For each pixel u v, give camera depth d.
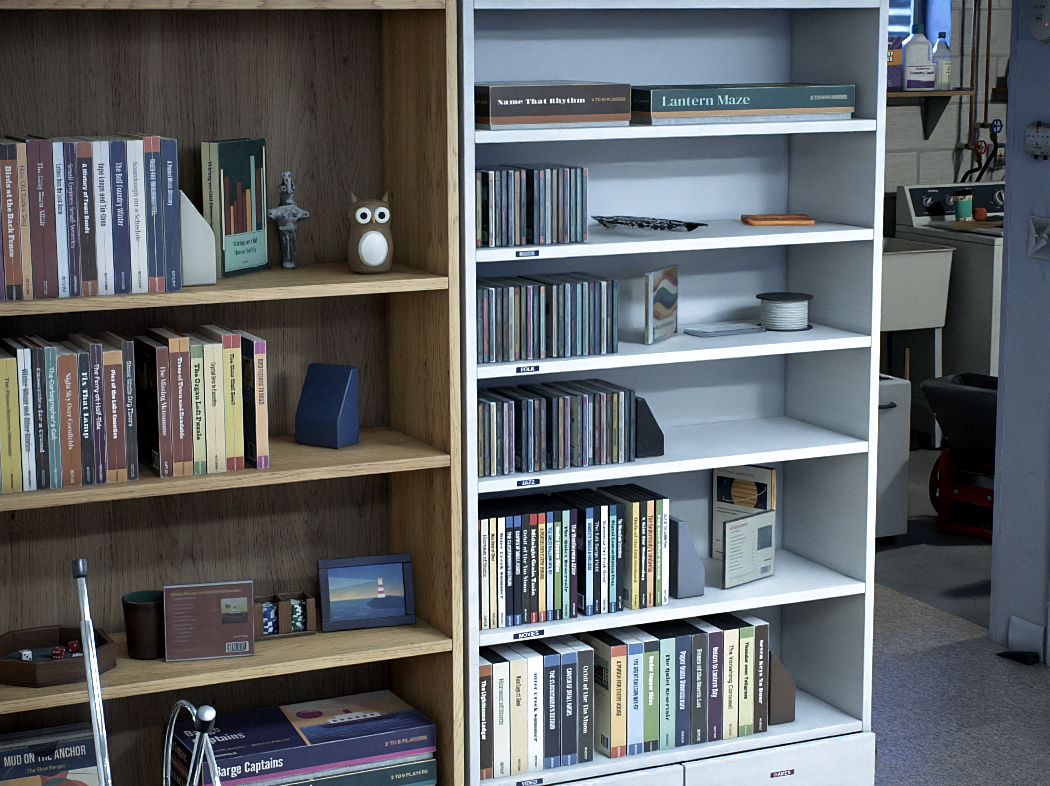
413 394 3.540
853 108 3.686
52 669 3.230
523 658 3.555
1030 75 5.844
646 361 3.541
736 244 3.580
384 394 3.654
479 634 3.493
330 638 3.475
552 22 3.680
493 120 3.376
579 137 3.423
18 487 3.158
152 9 3.232
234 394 3.281
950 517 7.516
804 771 3.787
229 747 3.420
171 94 3.414
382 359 3.642
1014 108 5.916
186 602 3.340
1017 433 6.015
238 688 3.623
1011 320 6.001
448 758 3.522
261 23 3.459
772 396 3.993
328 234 3.565
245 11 3.445
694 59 3.810
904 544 7.329
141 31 3.378
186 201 3.226
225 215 3.342
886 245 9.160
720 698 3.733
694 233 3.630
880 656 6.046
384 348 3.640
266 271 3.448
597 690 3.683
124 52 3.372
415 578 3.597
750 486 3.895
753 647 3.748
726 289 3.913
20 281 3.100
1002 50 9.422
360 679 3.718
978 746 5.299
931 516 7.739
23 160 3.075
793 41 3.882
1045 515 5.931
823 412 3.885
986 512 7.445
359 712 3.588
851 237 3.676
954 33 9.301
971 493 7.400
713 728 3.736
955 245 8.836
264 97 3.481
